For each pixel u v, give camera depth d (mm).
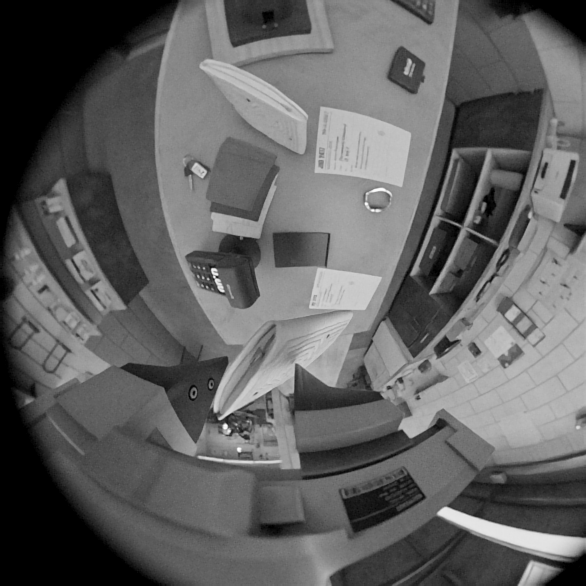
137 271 493
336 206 275
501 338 952
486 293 921
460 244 1059
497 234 912
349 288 444
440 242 1247
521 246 512
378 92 103
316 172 213
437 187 1076
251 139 127
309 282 387
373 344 2586
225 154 122
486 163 525
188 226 174
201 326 1308
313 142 169
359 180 246
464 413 1197
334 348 672
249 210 207
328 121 143
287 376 126
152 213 398
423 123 157
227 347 1711
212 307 324
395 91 99
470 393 1202
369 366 2777
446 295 1488
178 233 169
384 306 2125
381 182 258
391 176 250
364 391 56
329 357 726
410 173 251
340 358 773
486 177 615
